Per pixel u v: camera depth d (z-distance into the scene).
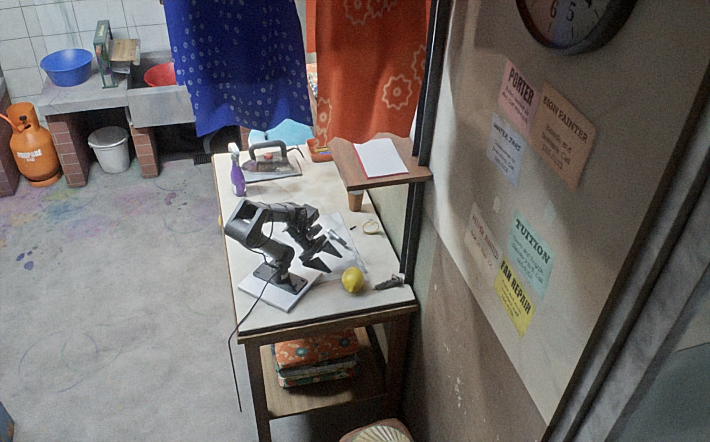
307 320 1.893
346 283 1.946
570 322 1.088
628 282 0.939
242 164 2.460
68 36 3.596
